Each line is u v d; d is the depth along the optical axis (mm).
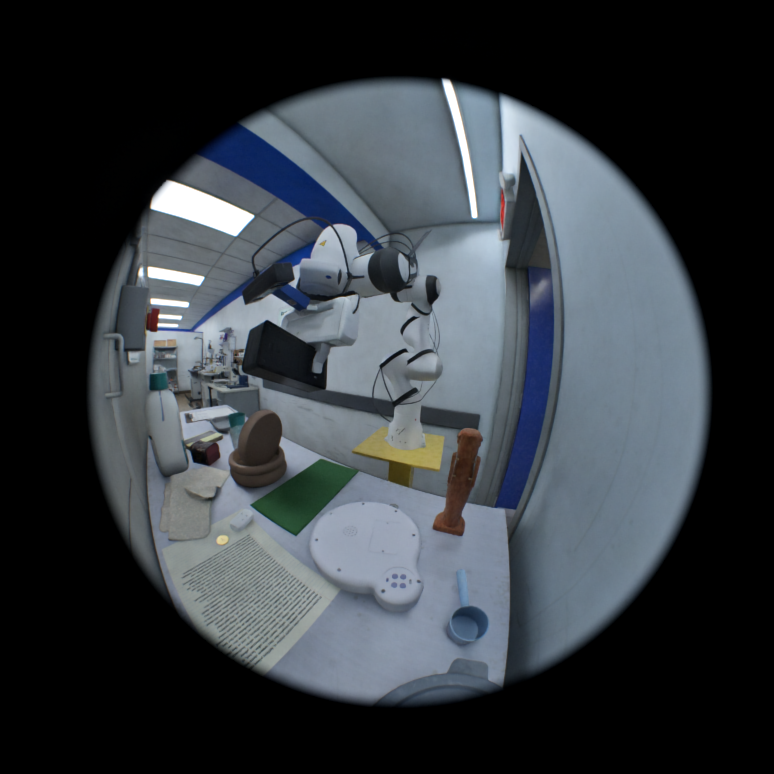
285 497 378
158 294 1978
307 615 136
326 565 197
